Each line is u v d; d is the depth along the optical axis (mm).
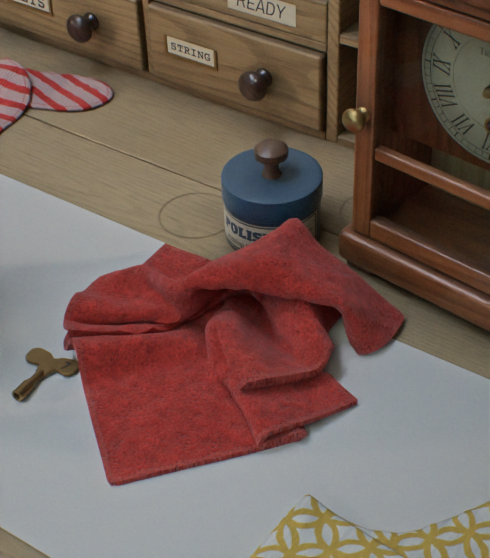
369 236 887
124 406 800
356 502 735
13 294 902
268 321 855
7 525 732
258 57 1037
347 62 1008
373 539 708
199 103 1107
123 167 1030
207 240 946
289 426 768
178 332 840
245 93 1032
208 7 1048
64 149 1055
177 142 1058
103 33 1138
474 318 838
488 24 714
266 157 892
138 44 1118
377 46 784
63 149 1055
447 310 854
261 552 701
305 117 1042
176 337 836
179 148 1050
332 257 858
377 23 773
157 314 845
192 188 1002
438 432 777
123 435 780
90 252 938
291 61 1017
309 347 813
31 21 1191
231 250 935
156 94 1123
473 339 846
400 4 752
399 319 857
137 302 854
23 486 755
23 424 797
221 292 865
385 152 830
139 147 1054
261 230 904
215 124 1078
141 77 1148
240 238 919
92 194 1001
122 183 1012
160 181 1012
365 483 746
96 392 811
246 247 842
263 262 815
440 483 744
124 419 791
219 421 786
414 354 834
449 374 818
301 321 819
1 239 955
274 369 792
